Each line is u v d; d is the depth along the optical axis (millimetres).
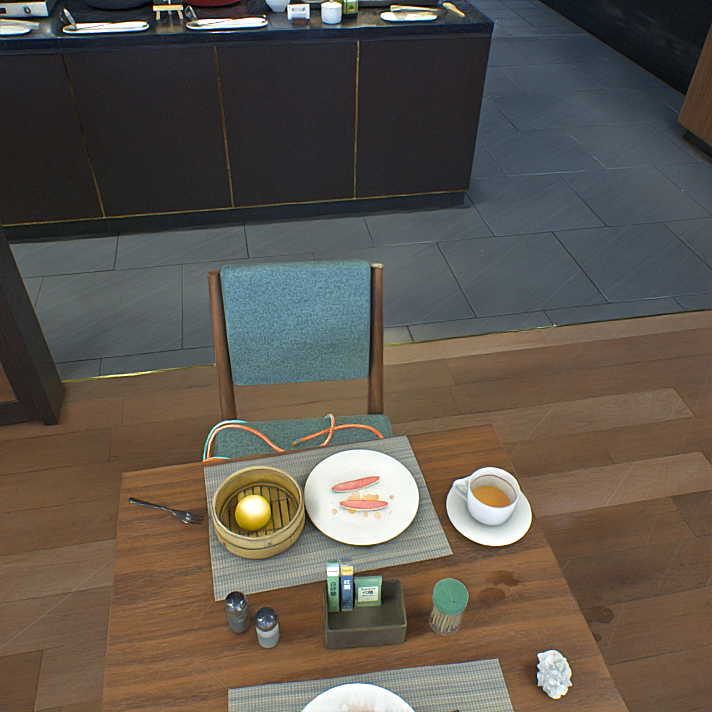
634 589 1833
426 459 1206
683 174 3784
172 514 1107
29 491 2041
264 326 1508
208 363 2499
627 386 2448
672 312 2793
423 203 3417
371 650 941
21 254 3032
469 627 970
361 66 2849
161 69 2704
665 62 4901
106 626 1725
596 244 3195
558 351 2589
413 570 1037
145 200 3065
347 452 1192
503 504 1101
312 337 1536
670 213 3437
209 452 1614
